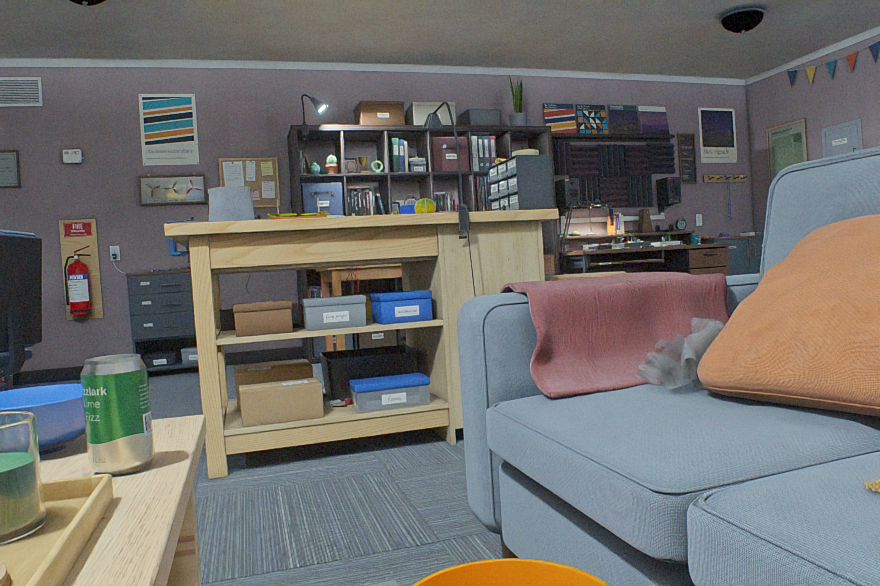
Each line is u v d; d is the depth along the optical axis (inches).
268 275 205.59
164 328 181.66
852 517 20.13
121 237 192.50
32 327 90.98
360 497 74.21
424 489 75.65
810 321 33.86
